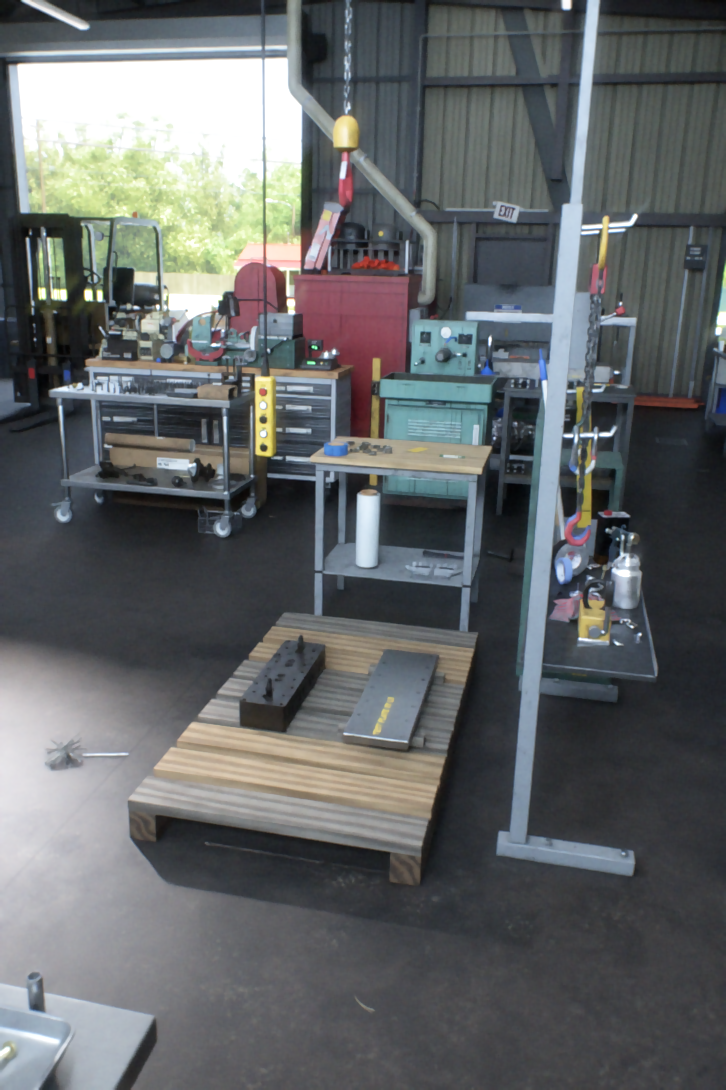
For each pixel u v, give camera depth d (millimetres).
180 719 3515
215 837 2805
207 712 3285
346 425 6886
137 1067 1093
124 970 2275
